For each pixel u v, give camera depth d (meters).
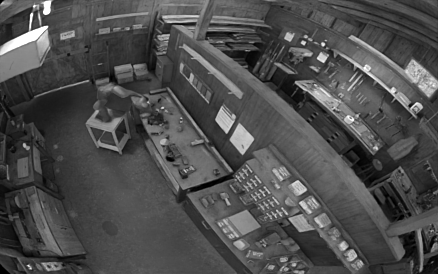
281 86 4.550
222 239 1.544
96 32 2.709
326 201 1.179
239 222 1.617
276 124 1.363
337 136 3.437
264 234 1.646
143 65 3.993
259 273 1.302
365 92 3.116
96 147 2.780
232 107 1.712
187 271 1.840
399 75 2.367
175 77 2.481
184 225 2.334
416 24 0.928
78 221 1.919
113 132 2.278
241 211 1.713
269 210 1.485
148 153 2.956
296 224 1.516
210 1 1.360
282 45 4.274
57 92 3.304
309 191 1.269
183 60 2.136
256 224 1.629
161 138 2.174
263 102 1.387
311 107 3.688
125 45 3.392
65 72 3.154
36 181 1.440
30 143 1.647
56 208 1.667
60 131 2.757
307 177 1.277
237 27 4.045
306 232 1.431
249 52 5.280
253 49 4.702
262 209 1.570
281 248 1.554
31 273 0.326
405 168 2.749
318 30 3.291
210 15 1.532
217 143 2.171
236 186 1.952
